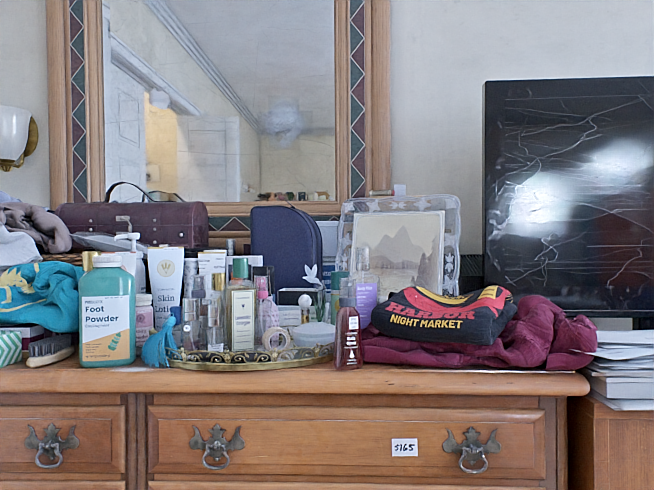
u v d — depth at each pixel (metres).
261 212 1.113
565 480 0.758
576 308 1.044
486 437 0.749
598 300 1.042
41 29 1.322
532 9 1.263
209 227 1.276
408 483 0.766
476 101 1.273
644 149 1.032
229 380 0.747
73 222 1.140
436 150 1.280
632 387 0.728
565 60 1.261
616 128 1.034
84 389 0.755
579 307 1.044
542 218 1.044
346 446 0.759
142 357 0.806
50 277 0.855
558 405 0.754
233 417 0.769
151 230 1.126
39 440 0.781
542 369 0.734
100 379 0.756
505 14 1.267
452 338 0.727
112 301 0.781
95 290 0.775
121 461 0.780
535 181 1.043
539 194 1.043
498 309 0.776
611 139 1.035
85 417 0.780
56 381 0.758
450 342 0.740
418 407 0.761
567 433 0.764
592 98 1.036
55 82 1.283
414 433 0.754
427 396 0.763
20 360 0.827
